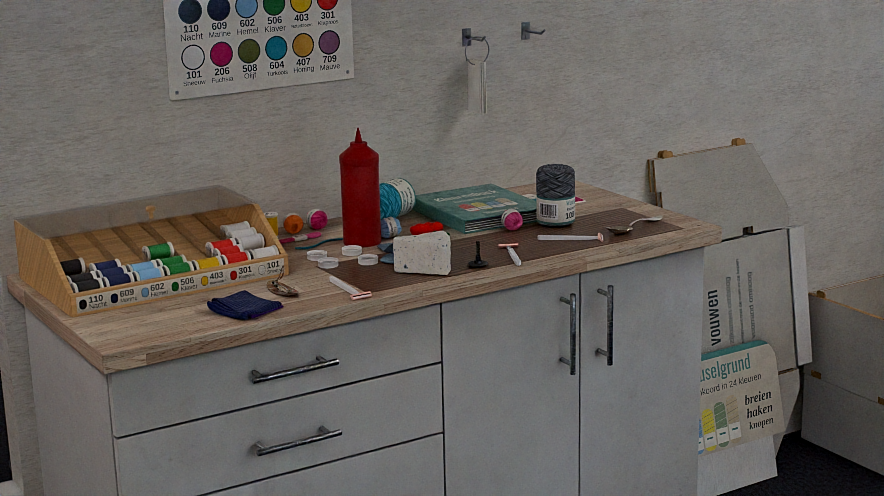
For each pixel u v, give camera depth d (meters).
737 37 3.832
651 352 3.205
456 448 2.989
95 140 3.004
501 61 3.471
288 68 3.186
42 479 3.107
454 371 2.944
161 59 3.038
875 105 4.154
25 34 2.882
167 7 3.015
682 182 3.806
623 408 3.200
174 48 3.043
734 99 3.874
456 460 2.996
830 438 4.131
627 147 3.724
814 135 4.055
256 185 3.214
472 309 2.933
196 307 2.744
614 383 3.170
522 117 3.537
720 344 3.917
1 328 3.024
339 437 2.837
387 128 3.352
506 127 3.520
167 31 3.027
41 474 3.104
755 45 3.871
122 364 2.538
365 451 2.876
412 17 3.322
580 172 3.664
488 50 3.395
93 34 2.953
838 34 4.018
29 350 2.987
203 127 3.120
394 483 2.929
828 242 4.177
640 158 3.754
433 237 2.904
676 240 3.130
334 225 3.264
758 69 3.895
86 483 2.794
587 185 3.558
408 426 2.915
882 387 3.935
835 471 4.020
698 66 3.786
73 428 2.807
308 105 3.236
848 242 4.220
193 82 3.081
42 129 2.942
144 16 2.999
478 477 3.035
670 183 3.786
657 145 3.773
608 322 3.070
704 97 3.819
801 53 3.962
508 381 3.020
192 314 2.706
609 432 3.194
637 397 3.214
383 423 2.883
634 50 3.667
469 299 2.923
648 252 3.097
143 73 3.025
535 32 3.450
